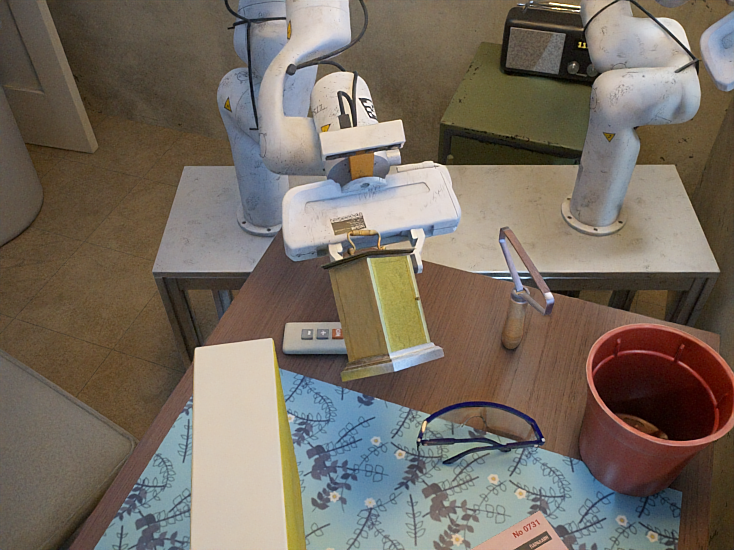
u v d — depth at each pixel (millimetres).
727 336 1253
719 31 886
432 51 2056
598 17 1258
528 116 1727
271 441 610
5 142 2126
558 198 1451
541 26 1728
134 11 2343
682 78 1180
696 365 850
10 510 1167
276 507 570
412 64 2110
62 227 2314
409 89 2174
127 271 2175
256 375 657
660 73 1186
